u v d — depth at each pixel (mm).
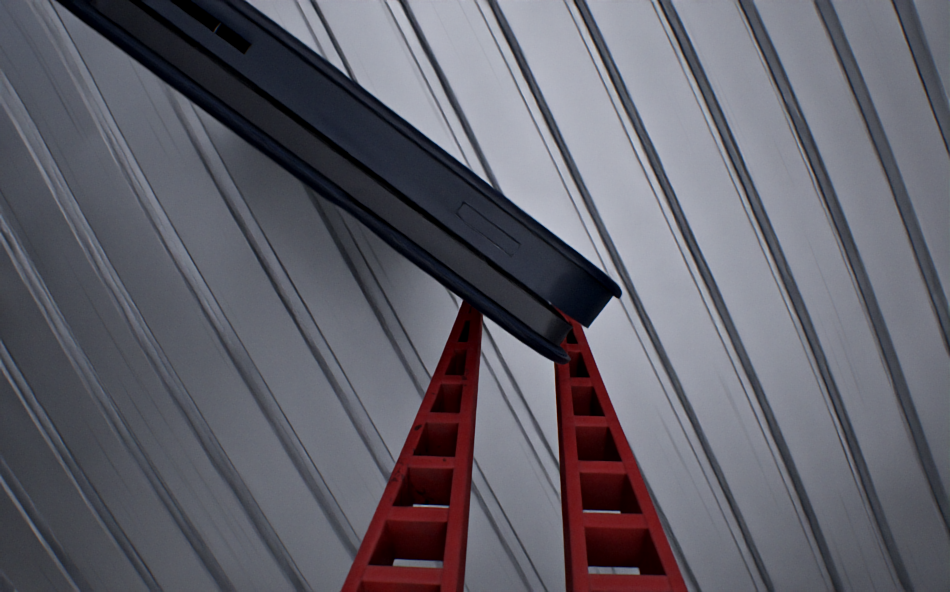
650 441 384
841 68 353
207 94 106
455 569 119
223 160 350
